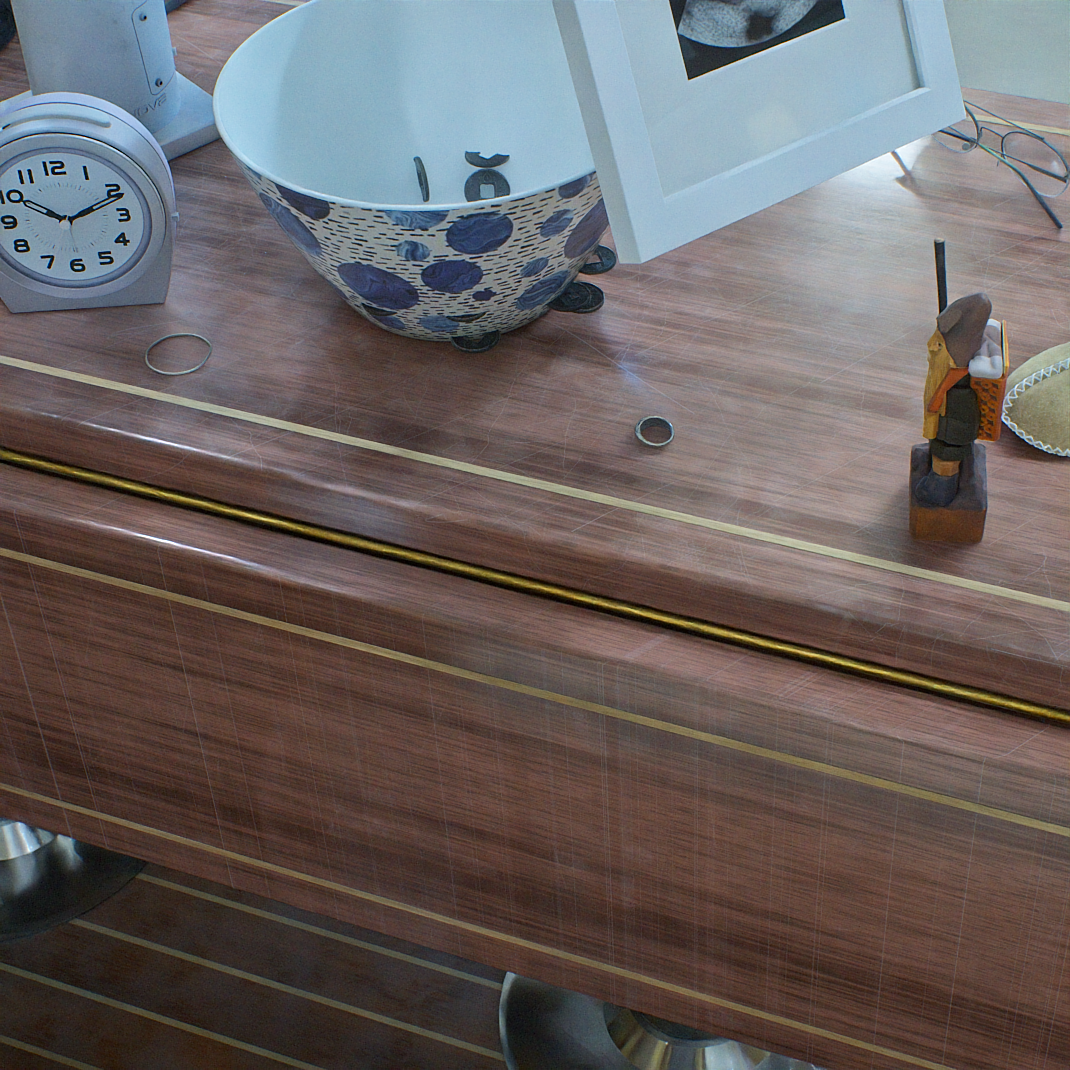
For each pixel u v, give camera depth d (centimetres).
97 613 124.8
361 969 183.7
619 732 114.2
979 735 106.1
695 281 128.2
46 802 140.3
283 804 130.3
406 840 127.9
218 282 130.0
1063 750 105.1
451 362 123.4
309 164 128.5
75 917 188.9
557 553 112.6
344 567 116.7
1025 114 140.2
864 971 119.6
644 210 96.4
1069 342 116.4
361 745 123.5
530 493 114.9
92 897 189.7
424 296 118.6
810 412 118.9
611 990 130.0
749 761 111.8
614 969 128.4
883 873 113.6
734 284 127.8
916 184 134.8
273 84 126.4
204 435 119.5
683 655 110.9
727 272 128.7
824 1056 126.2
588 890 124.3
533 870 125.1
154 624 123.5
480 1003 180.7
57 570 123.6
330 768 126.1
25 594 126.3
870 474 114.9
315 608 117.1
